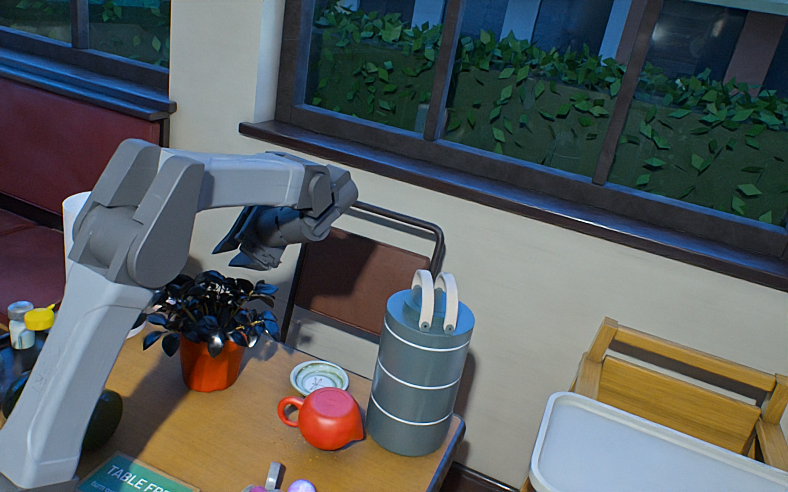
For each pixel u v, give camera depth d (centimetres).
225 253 179.2
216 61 160.6
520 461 158.8
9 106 187.4
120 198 55.2
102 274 53.3
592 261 135.6
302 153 158.2
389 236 154.9
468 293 150.5
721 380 131.8
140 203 53.0
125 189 55.3
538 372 149.1
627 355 138.7
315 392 83.5
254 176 65.0
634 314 135.3
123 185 55.0
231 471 77.8
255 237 84.4
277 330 87.9
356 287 139.2
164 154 57.3
